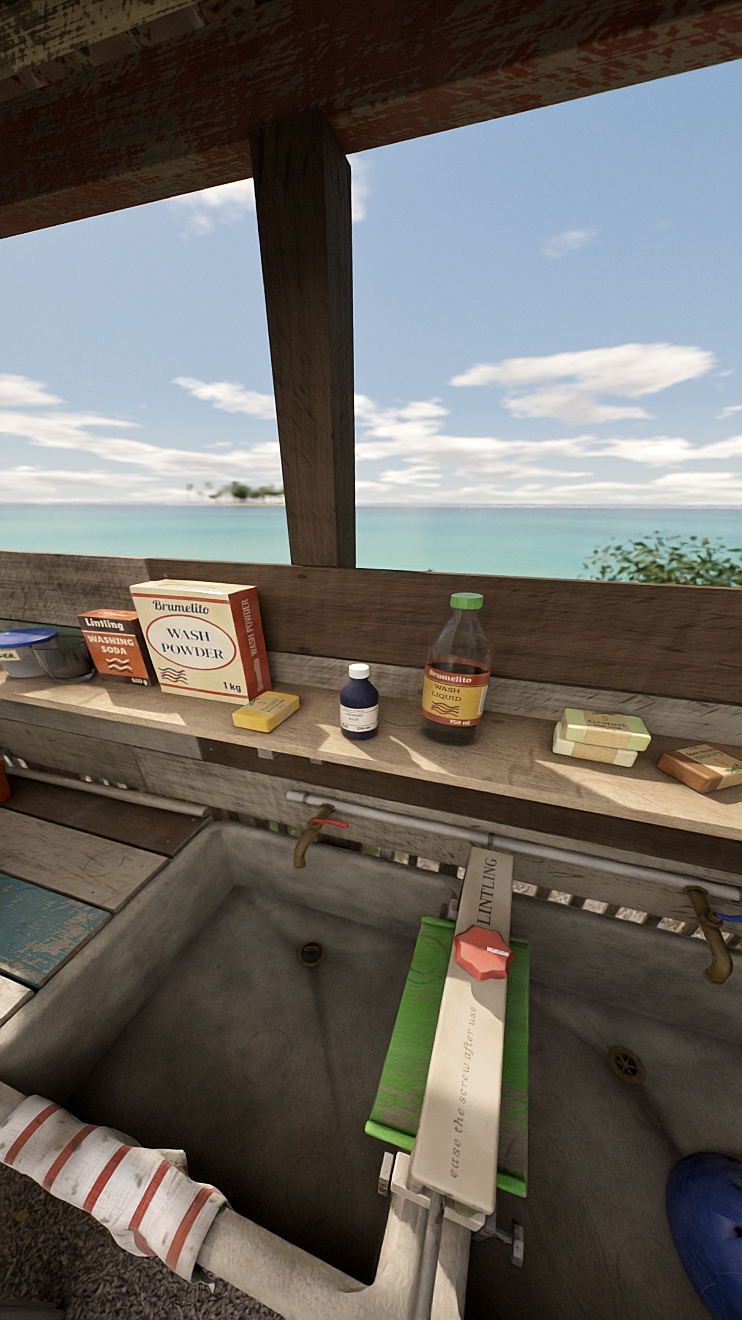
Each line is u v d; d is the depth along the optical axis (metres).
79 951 0.730
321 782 0.871
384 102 0.386
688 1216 0.596
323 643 0.684
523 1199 0.633
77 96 0.448
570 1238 0.599
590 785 0.481
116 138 0.456
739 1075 0.771
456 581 0.564
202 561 0.674
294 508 0.601
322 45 0.379
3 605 0.886
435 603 0.589
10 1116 0.524
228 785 0.981
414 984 0.659
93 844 0.951
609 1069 0.778
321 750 0.548
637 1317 0.541
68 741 1.100
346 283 0.493
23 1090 0.635
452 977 0.497
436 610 0.594
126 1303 0.749
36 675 0.778
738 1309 0.524
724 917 0.607
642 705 0.575
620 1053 0.803
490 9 0.342
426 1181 0.348
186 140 0.440
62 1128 0.515
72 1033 0.703
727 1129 0.704
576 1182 0.649
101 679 0.762
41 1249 0.802
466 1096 0.397
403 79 0.375
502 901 0.592
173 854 0.932
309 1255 0.438
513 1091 0.522
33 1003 0.649
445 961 0.687
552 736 0.582
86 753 1.104
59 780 1.132
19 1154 0.496
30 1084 0.645
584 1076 0.769
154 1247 0.439
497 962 0.472
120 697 0.692
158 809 1.060
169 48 0.409
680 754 0.498
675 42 0.334
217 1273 0.428
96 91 0.441
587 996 0.893
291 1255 0.436
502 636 0.585
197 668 0.657
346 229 0.471
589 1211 0.622
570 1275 0.570
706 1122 0.712
